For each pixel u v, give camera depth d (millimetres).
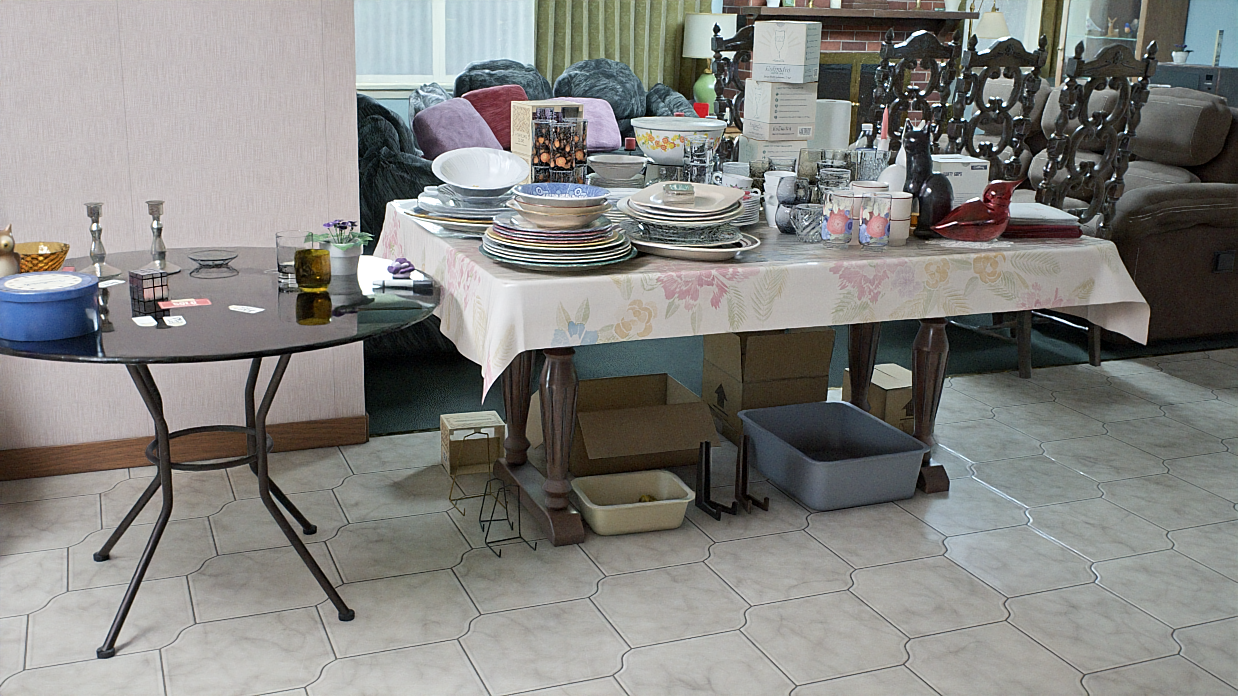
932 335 3595
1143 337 3358
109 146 3446
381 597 2937
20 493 3472
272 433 3804
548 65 8293
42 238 3441
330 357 3825
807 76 3851
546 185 2979
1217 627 2906
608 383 3996
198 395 3705
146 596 2910
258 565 3081
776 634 2817
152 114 3467
